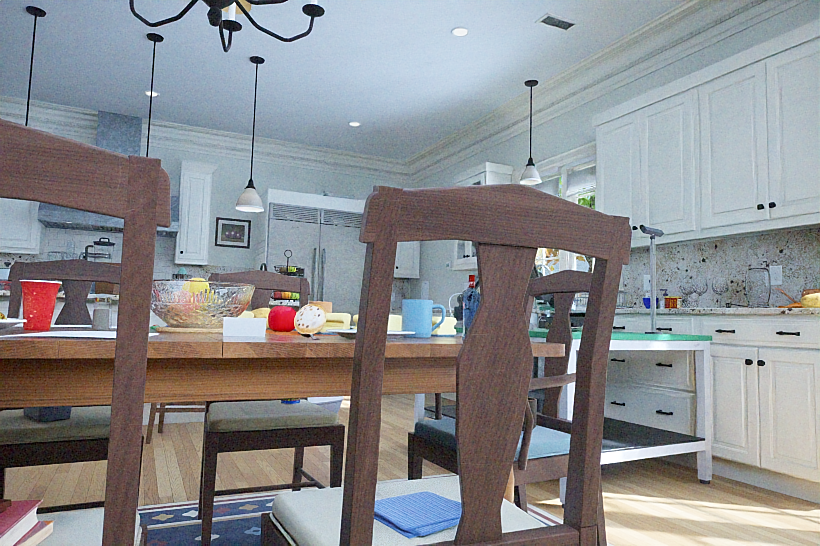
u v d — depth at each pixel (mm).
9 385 909
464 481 772
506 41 4365
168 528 2088
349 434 725
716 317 3071
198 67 4985
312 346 1041
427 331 1441
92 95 5707
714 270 3723
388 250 692
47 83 5435
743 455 2869
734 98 3329
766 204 3118
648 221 3854
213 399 1037
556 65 4748
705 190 3464
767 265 3410
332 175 7569
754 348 2855
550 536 826
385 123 6281
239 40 4472
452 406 3745
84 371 956
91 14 4142
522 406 800
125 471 606
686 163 3598
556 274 1996
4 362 908
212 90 5491
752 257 3496
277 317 1559
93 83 5404
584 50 4473
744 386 2895
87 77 5268
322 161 7461
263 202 6761
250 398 1066
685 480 2963
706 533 2209
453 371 1265
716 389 3025
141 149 6572
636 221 3935
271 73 5066
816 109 2915
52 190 550
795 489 2724
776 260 3363
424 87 5275
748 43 3627
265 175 7179
